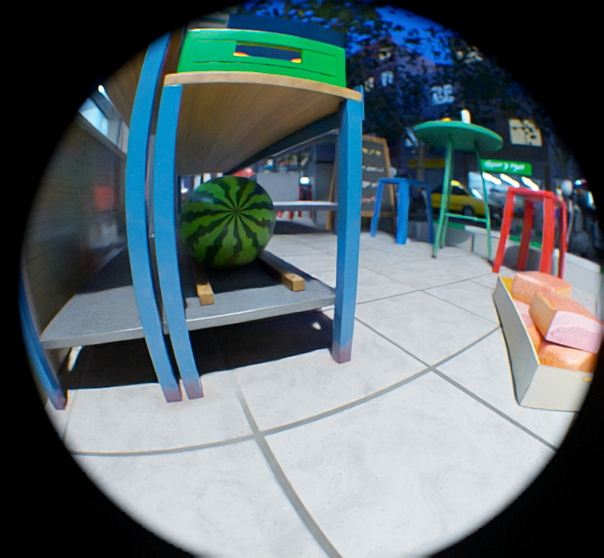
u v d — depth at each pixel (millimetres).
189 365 322
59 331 254
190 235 455
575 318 285
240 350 481
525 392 281
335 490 215
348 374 418
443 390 363
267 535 155
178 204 1223
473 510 152
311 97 308
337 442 284
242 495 201
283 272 485
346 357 445
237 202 433
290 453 267
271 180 1895
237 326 575
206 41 205
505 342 479
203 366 423
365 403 352
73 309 331
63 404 233
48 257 324
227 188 439
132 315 333
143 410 295
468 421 289
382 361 451
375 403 351
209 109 321
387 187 2033
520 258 1124
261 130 494
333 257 1225
